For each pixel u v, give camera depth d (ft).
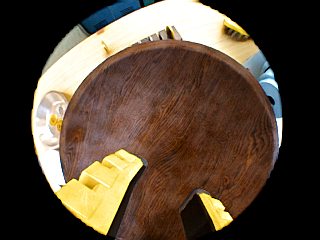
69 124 0.390
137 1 2.864
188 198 0.222
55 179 0.509
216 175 0.459
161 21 0.596
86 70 0.637
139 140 0.545
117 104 0.483
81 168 0.429
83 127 0.435
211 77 0.390
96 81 0.389
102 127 0.485
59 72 0.662
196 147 0.512
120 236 0.360
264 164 0.329
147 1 2.942
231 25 0.448
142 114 0.530
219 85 0.393
